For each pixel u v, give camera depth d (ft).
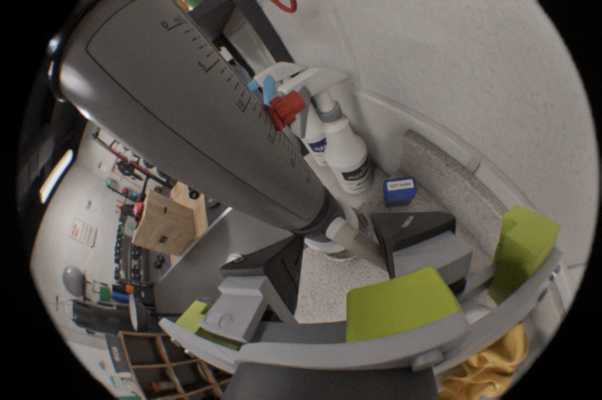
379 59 0.487
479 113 0.280
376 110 0.788
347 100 0.962
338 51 0.632
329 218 0.304
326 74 0.565
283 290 0.203
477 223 0.460
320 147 1.253
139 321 1.470
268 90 0.838
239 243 4.768
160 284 5.692
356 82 0.752
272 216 0.201
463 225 0.577
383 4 0.260
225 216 5.609
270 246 0.293
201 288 4.507
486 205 0.371
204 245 5.420
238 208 0.173
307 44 0.758
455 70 0.264
